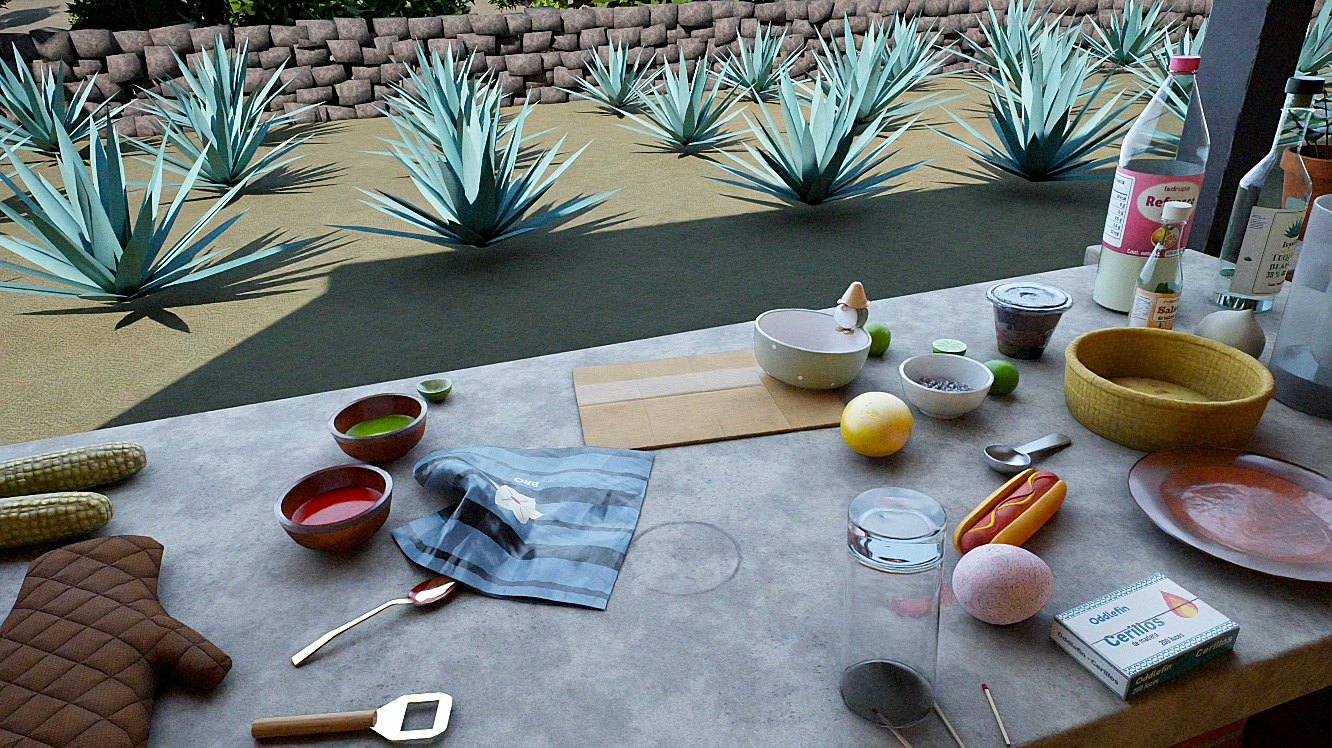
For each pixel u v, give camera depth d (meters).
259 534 0.758
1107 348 0.956
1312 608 0.631
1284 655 0.592
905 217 4.811
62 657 0.576
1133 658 0.563
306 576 0.703
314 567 0.713
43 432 2.813
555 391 0.997
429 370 3.155
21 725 0.523
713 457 0.852
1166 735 0.581
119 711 0.541
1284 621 0.620
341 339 3.454
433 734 0.544
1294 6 1.274
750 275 4.001
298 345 3.412
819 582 0.675
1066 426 0.885
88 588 0.643
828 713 0.557
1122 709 0.553
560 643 0.623
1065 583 0.665
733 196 5.374
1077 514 0.746
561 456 0.856
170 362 3.300
